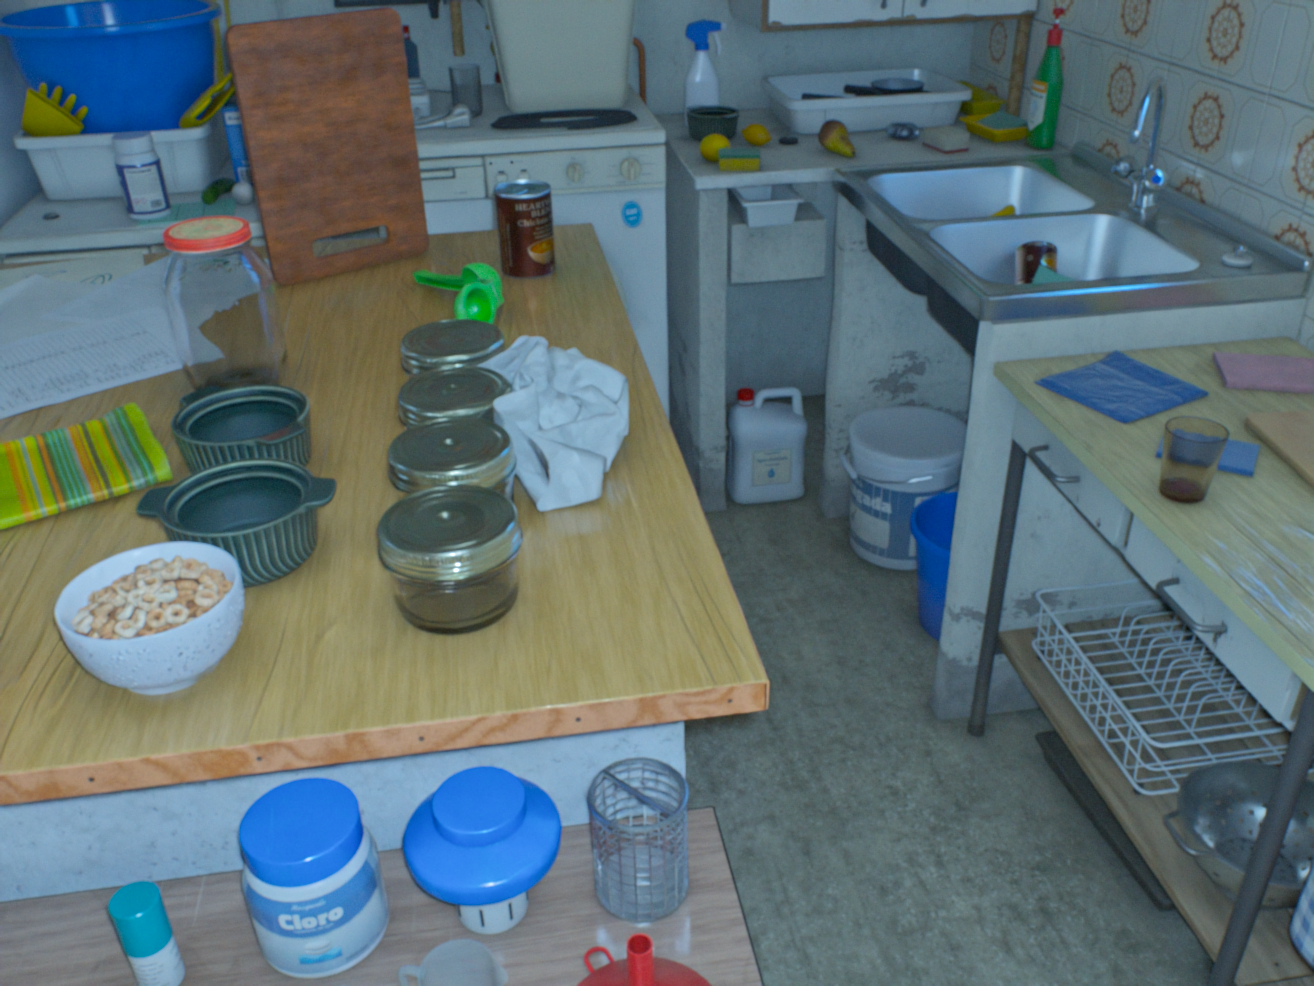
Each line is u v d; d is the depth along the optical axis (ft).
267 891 2.886
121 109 7.686
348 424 3.932
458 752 3.327
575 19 7.849
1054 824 6.539
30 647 2.891
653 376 8.616
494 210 7.817
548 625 2.920
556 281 5.111
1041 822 6.554
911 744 7.128
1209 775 5.406
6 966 3.070
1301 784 4.215
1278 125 6.293
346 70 4.916
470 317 4.643
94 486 3.502
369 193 5.194
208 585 2.726
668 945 3.079
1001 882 6.193
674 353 10.048
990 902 6.081
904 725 7.278
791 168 8.228
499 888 2.885
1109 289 5.995
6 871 3.280
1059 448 5.590
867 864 6.321
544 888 3.253
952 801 6.709
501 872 2.899
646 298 8.302
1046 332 6.060
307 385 4.215
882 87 9.637
